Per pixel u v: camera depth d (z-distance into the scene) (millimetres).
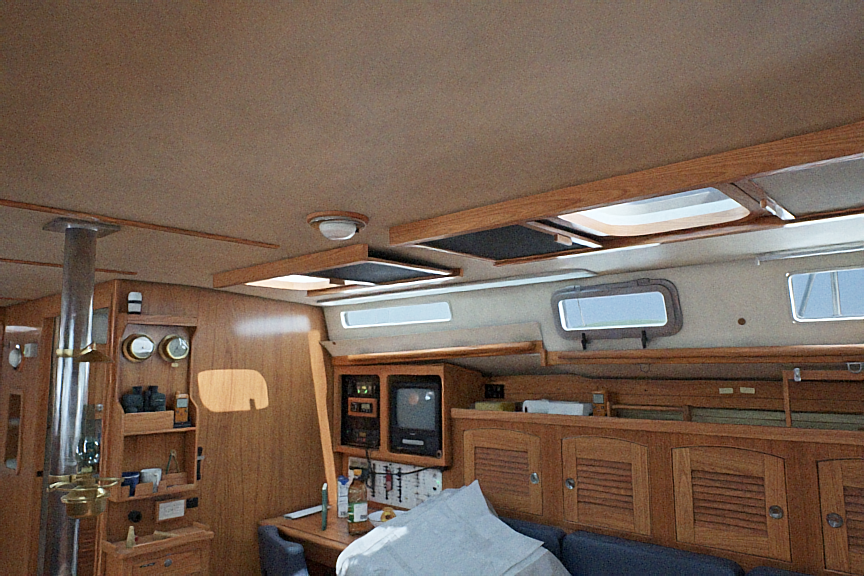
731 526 2097
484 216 1477
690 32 709
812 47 745
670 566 2125
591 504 2448
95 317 4179
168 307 2805
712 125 987
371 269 2171
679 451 2228
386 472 3231
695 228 1617
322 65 780
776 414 2384
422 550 2294
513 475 2707
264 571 2791
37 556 3170
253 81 823
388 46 735
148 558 2475
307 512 3162
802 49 749
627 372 2526
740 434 2089
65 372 1576
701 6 657
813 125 990
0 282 2741
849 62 783
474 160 1148
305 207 1480
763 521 2028
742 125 988
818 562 1914
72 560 1545
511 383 3044
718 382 2390
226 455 2956
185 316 2853
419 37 715
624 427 2368
